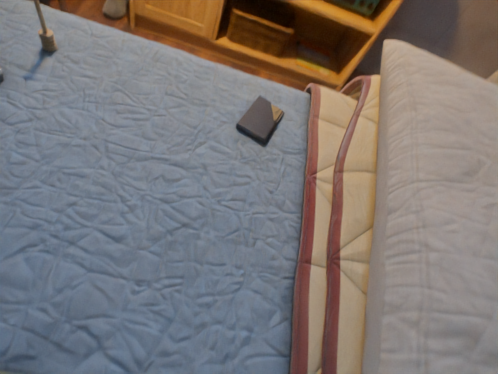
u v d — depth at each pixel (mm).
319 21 1706
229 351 307
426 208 269
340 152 466
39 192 338
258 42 1523
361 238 374
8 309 274
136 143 410
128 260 327
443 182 288
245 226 391
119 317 295
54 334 273
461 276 221
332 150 496
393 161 335
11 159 345
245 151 461
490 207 266
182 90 491
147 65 499
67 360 267
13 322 269
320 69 1636
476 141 313
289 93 575
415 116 348
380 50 1826
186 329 307
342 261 358
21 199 328
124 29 1478
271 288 358
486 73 1873
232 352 307
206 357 297
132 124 426
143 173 390
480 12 1588
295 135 513
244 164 446
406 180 302
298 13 1682
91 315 288
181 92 489
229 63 1584
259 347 319
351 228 383
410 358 202
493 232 243
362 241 371
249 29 1471
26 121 377
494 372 185
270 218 410
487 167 295
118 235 338
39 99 403
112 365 273
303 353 311
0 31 444
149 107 450
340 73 1665
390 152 348
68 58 455
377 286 265
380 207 321
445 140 317
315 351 316
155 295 315
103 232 334
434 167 300
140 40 532
